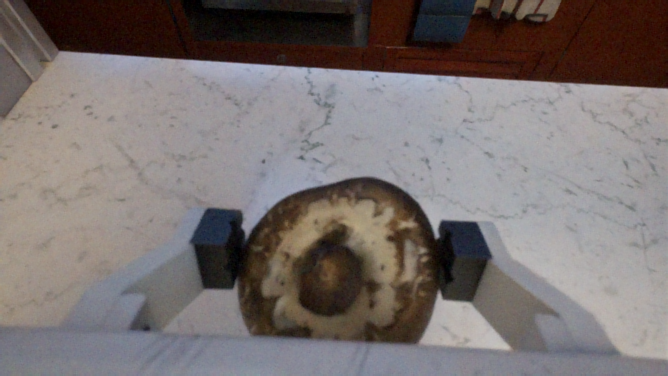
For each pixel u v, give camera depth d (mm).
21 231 228
